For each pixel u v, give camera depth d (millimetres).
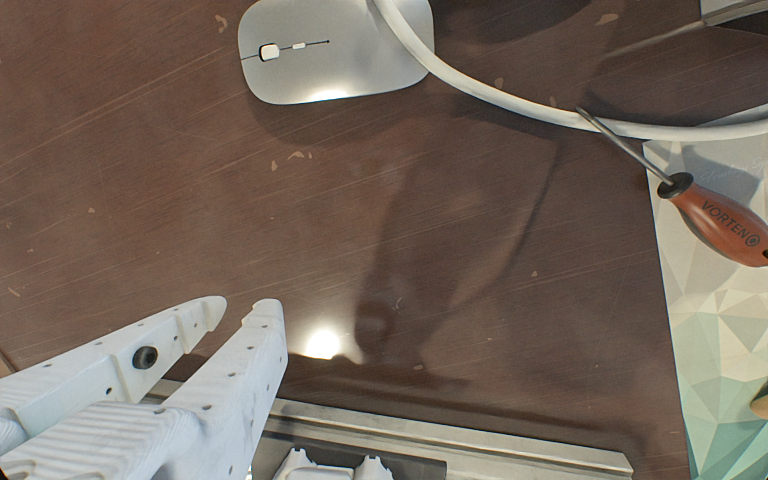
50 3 206
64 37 212
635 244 211
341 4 167
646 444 259
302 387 282
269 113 212
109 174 239
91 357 79
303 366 274
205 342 279
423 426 272
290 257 243
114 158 235
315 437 255
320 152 216
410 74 181
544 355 244
